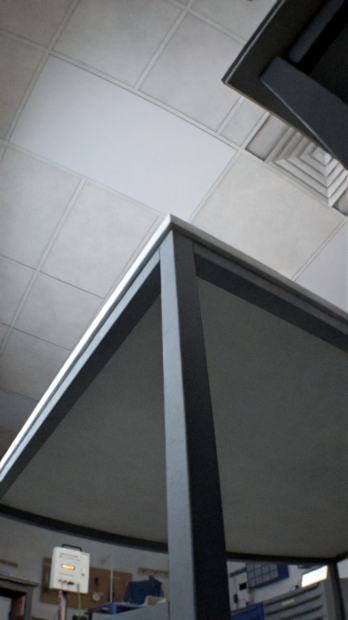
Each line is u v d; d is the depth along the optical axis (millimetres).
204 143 2453
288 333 885
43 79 2180
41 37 2029
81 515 1464
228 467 1231
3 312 3261
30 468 1236
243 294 768
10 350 3524
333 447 1191
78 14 1958
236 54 2116
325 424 1107
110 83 2216
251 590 4251
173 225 725
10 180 2581
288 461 1227
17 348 3508
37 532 4610
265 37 464
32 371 3687
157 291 762
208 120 2370
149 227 2821
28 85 2205
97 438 1119
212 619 294
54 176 2578
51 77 2176
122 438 1118
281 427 1104
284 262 3000
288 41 465
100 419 1063
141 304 780
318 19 419
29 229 2810
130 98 2276
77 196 2670
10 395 3892
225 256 764
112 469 1227
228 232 2848
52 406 973
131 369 945
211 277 744
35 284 3096
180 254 682
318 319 809
